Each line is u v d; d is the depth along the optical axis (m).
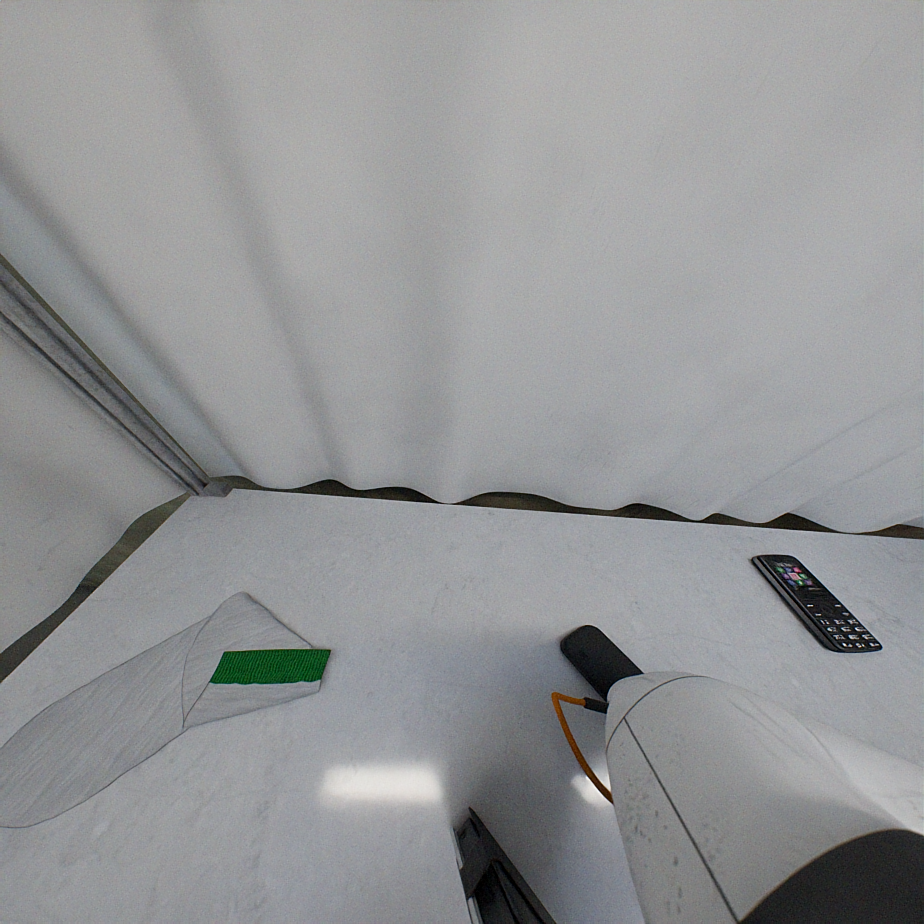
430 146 0.151
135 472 0.325
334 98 0.147
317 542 0.346
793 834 0.067
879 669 0.299
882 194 0.159
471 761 0.222
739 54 0.135
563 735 0.238
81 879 0.170
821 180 0.157
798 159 0.155
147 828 0.185
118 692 0.230
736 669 0.286
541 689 0.259
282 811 0.196
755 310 0.207
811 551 0.407
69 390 0.256
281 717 0.230
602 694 0.253
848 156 0.149
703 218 0.179
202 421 0.321
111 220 0.176
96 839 0.181
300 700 0.239
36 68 0.135
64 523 0.274
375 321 0.236
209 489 0.369
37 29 0.128
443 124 0.144
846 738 0.108
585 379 0.276
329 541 0.349
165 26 0.132
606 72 0.137
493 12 0.117
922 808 0.088
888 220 0.169
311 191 0.171
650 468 0.352
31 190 0.166
